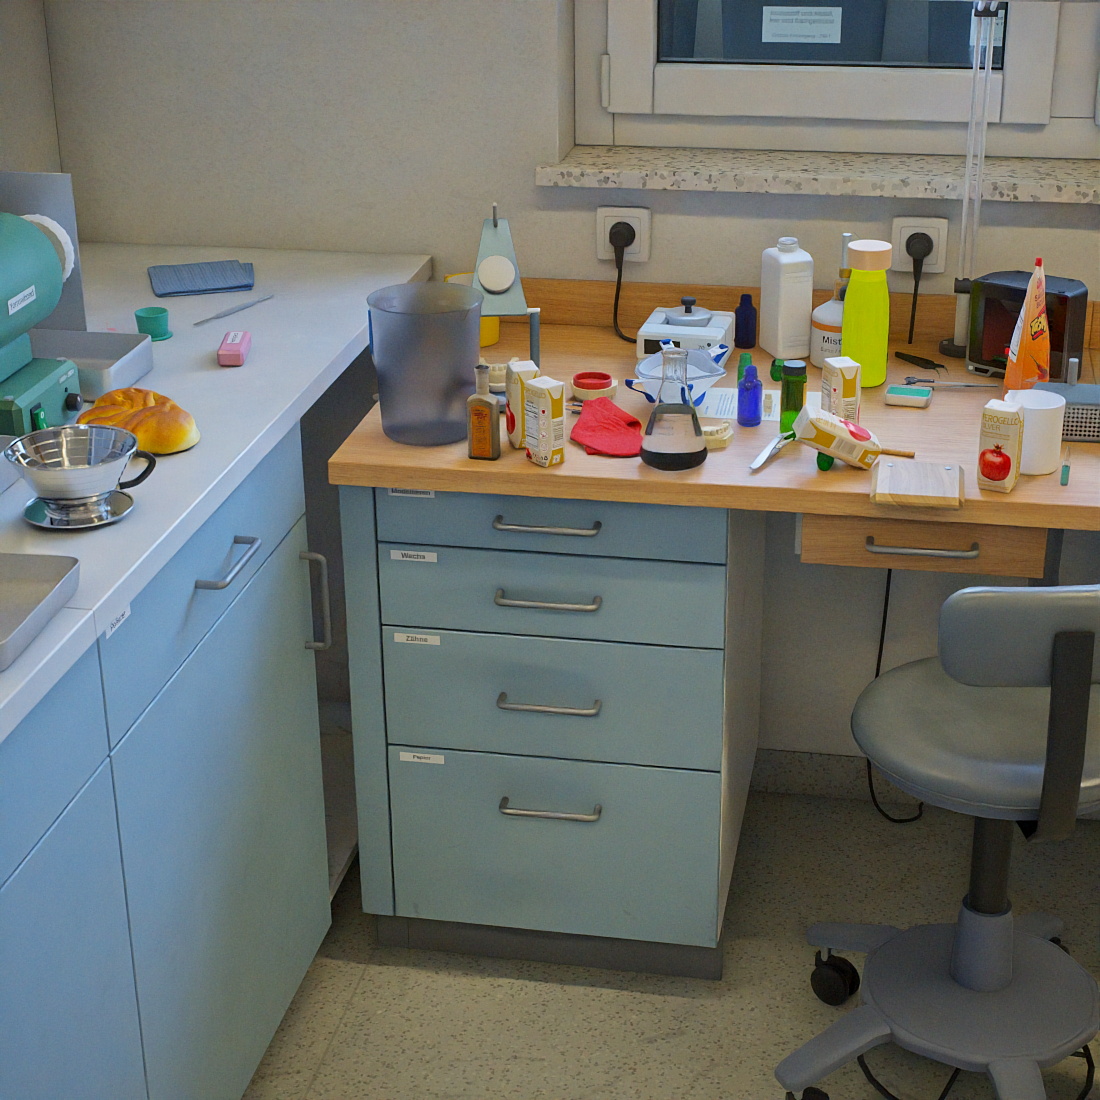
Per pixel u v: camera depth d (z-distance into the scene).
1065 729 2.167
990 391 2.755
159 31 3.027
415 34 2.955
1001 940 2.502
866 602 3.171
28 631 1.800
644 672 2.598
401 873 2.793
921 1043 2.462
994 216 2.897
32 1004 1.834
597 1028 2.745
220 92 3.046
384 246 3.093
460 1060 2.684
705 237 2.991
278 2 2.975
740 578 2.731
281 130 3.051
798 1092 2.480
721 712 2.600
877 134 3.012
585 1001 2.802
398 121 3.011
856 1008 2.534
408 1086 2.635
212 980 2.323
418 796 2.739
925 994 2.533
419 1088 2.631
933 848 3.164
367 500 2.579
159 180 3.121
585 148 3.082
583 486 2.477
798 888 3.062
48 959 1.863
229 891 2.362
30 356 2.351
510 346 2.971
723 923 2.824
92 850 1.949
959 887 3.060
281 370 2.553
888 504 2.359
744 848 3.170
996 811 2.274
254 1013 2.487
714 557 2.516
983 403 2.709
